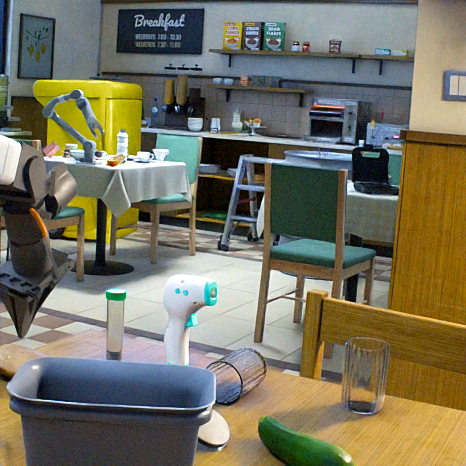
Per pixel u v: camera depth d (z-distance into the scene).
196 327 4.269
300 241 4.273
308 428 1.087
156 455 0.792
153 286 5.135
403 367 2.454
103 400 0.882
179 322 1.288
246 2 7.669
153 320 4.349
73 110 6.353
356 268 4.024
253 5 7.638
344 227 3.784
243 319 4.487
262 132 7.735
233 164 7.915
